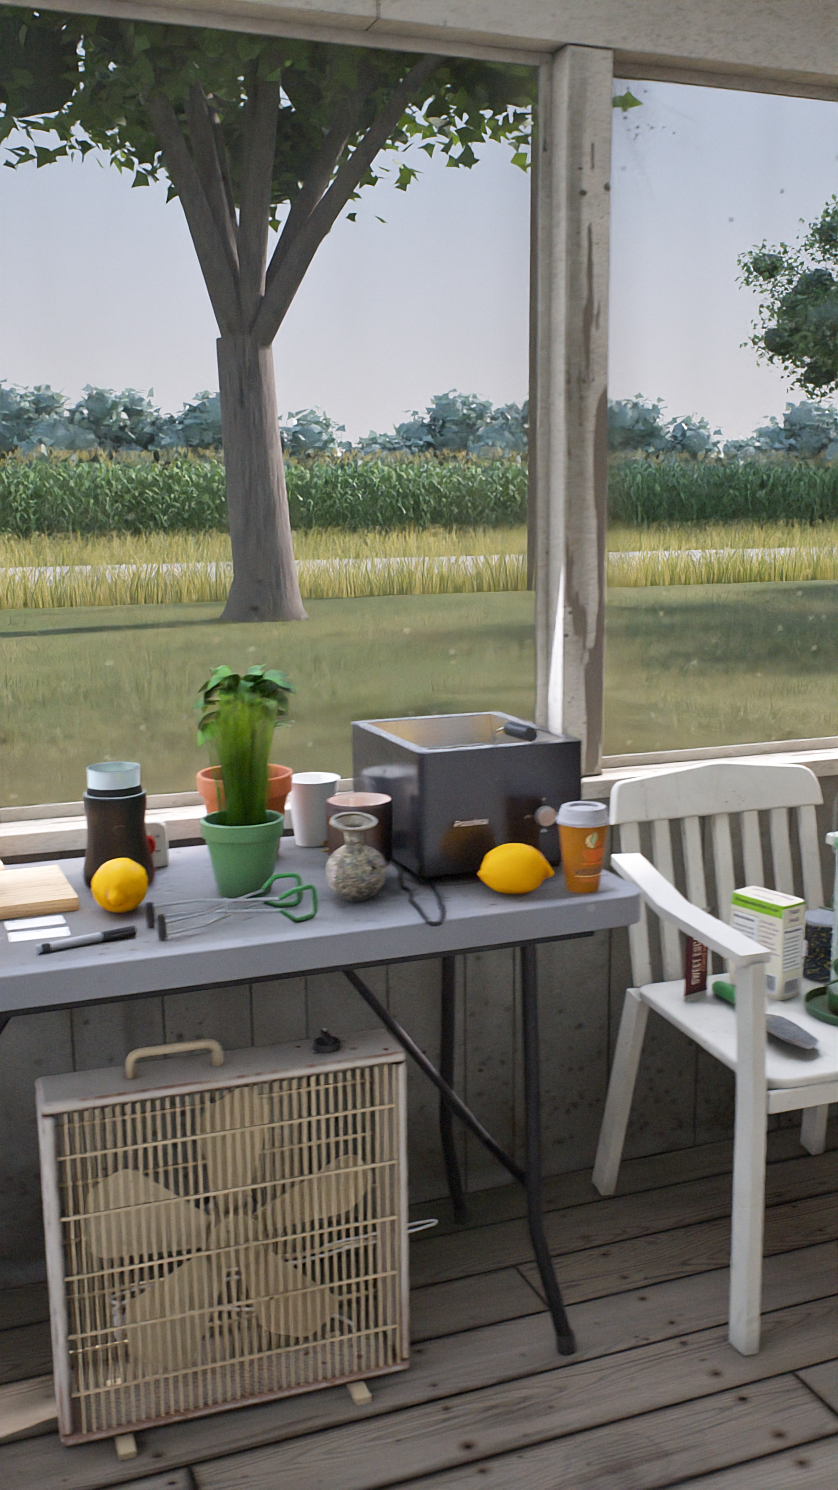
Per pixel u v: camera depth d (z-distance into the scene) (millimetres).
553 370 2441
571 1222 2481
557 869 2086
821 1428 1925
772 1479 1826
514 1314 2202
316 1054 1941
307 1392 2014
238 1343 2134
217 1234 1916
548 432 2471
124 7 2096
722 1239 2419
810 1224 2466
